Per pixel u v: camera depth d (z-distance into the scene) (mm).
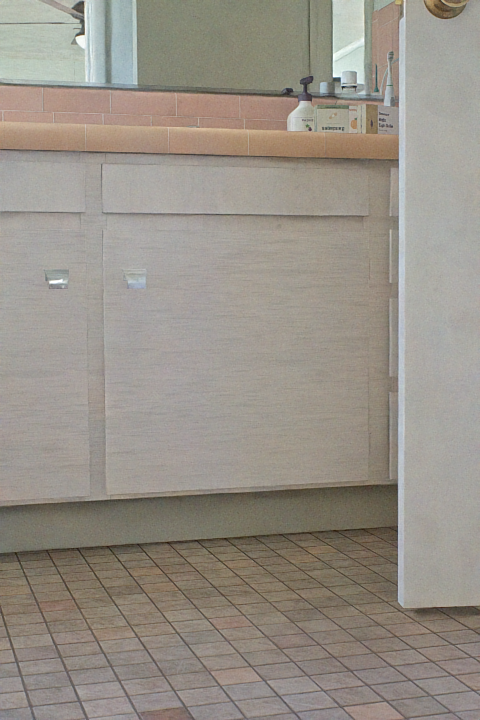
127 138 2060
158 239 2097
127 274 2067
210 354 2137
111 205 2069
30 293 2038
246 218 2151
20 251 2029
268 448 2179
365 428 2232
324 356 2200
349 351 2213
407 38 1638
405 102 1643
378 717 1296
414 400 1672
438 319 1668
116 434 2096
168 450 2125
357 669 1460
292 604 1763
